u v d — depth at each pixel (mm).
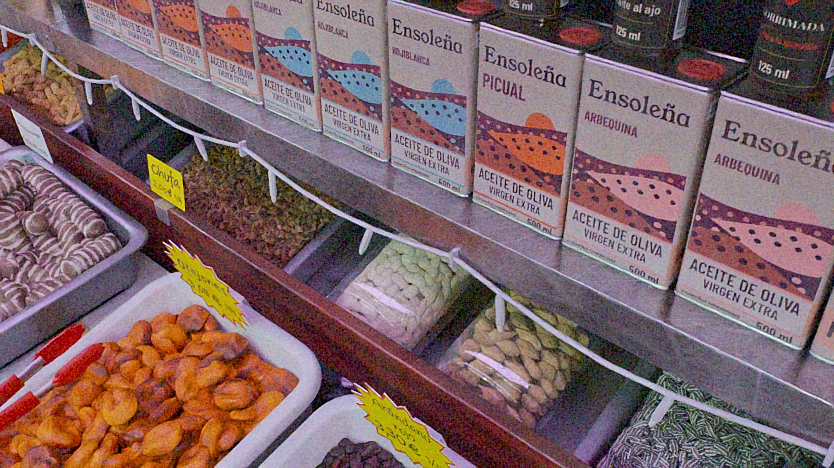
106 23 954
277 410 674
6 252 863
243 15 743
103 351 729
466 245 608
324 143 718
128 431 667
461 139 610
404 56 614
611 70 489
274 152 747
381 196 658
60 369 702
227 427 683
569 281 547
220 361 736
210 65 821
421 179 662
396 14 600
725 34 716
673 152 483
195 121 832
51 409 701
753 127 442
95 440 678
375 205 670
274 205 1029
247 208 1024
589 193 542
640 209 518
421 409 730
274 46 728
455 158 624
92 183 1087
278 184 1057
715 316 510
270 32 723
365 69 652
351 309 824
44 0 1084
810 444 460
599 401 795
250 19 741
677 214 500
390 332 810
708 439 676
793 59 420
